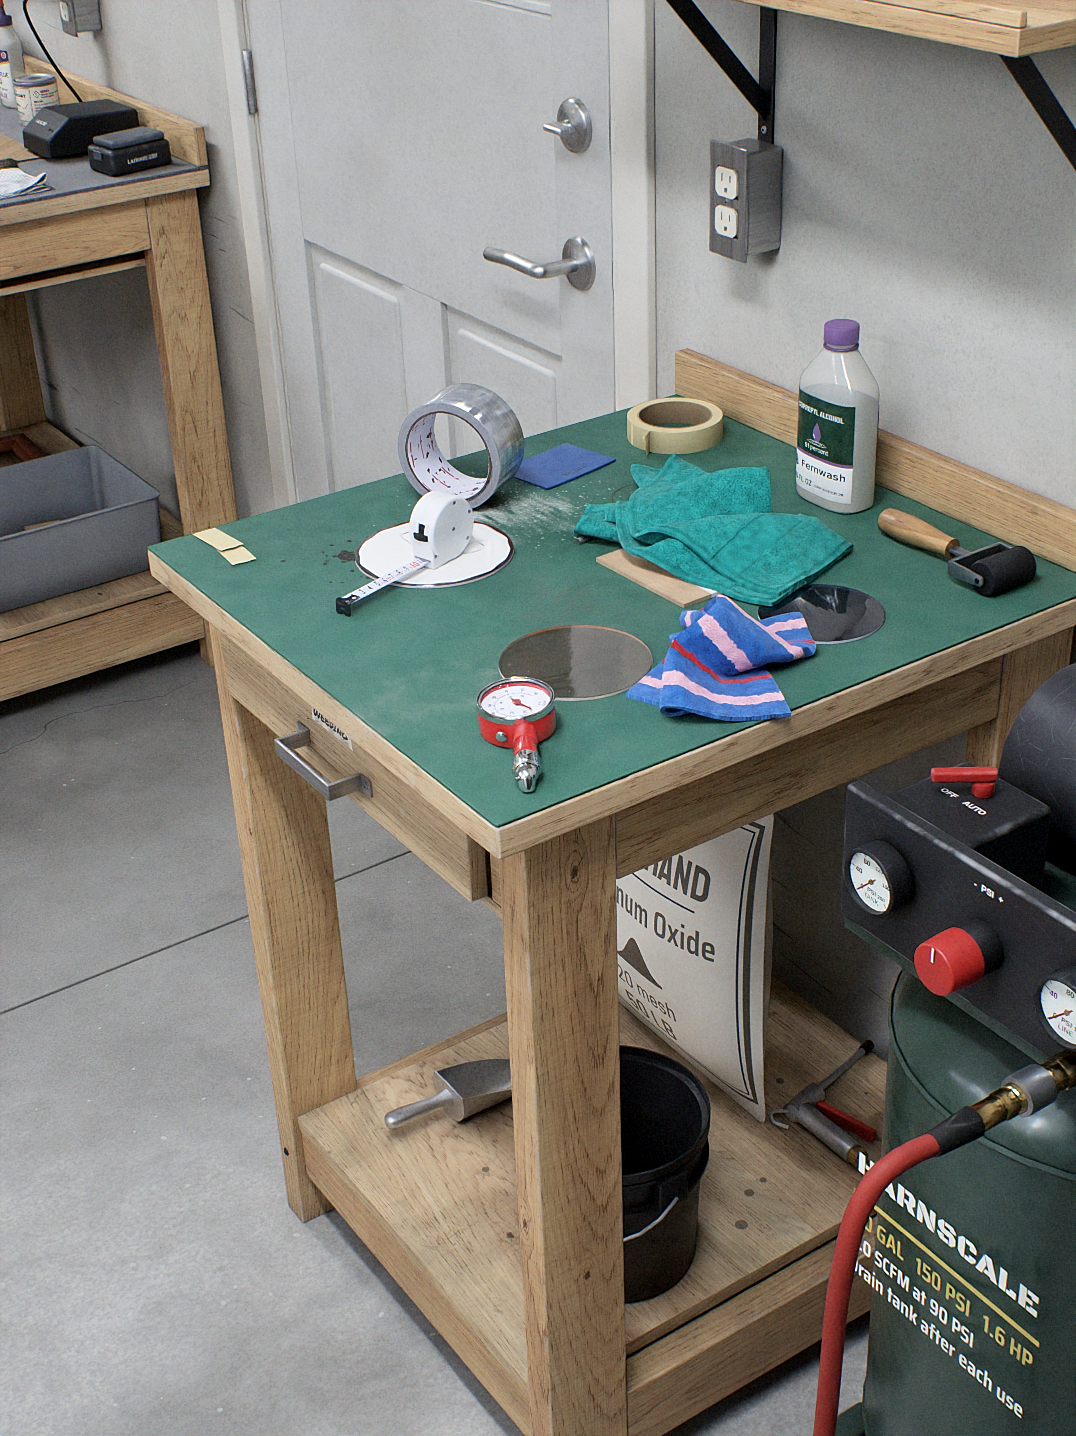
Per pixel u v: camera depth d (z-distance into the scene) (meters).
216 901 2.852
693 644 1.567
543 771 1.490
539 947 1.548
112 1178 2.357
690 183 2.091
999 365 1.795
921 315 1.859
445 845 1.576
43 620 3.293
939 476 1.858
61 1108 2.470
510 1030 1.616
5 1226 2.294
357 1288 2.189
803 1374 2.062
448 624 1.709
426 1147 2.151
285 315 3.034
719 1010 2.097
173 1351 2.120
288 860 2.045
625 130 2.134
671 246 2.153
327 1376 2.082
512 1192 2.085
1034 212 1.703
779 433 2.042
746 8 1.931
